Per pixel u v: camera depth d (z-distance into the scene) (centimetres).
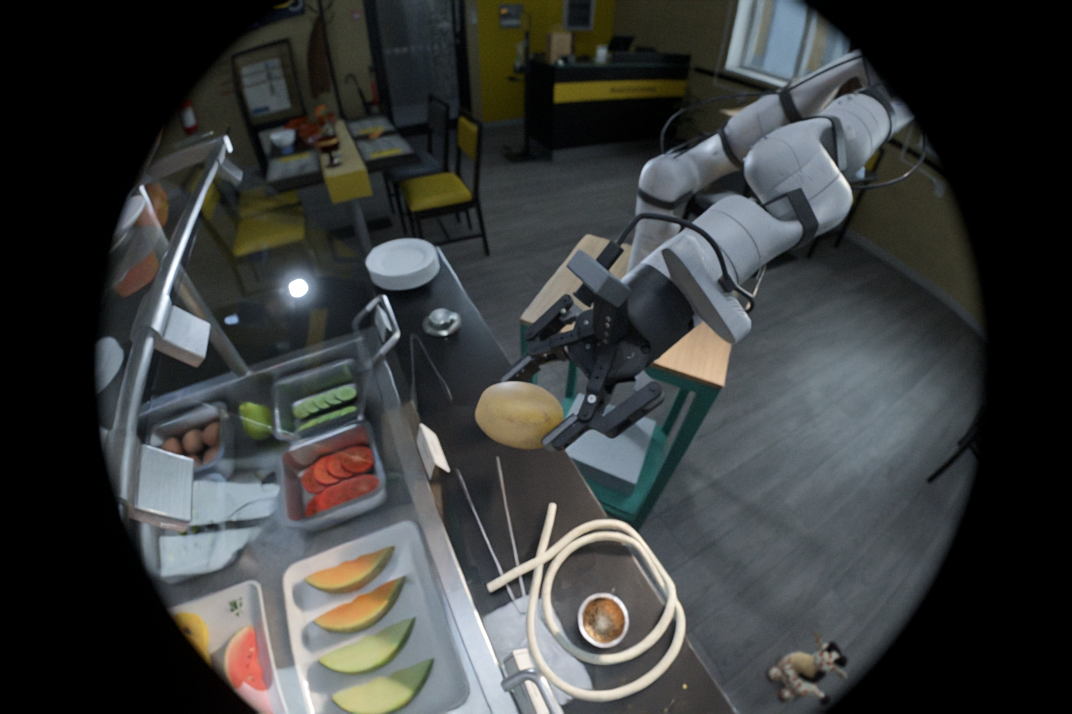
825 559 134.5
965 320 243.0
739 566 134.1
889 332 227.9
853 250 300.0
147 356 19.8
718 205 32.3
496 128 487.5
